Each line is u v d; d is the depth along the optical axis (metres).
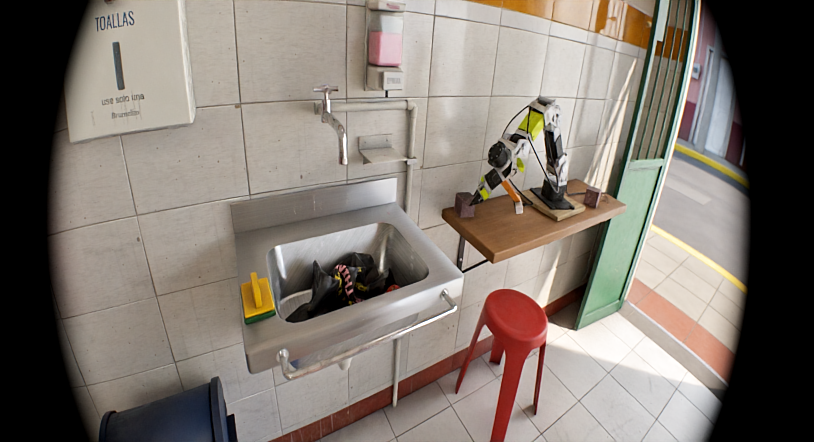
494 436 1.396
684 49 1.578
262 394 1.139
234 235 0.905
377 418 1.472
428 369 1.600
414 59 1.007
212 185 0.831
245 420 1.137
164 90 0.602
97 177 0.677
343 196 1.025
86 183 0.665
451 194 1.281
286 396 1.198
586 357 1.834
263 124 0.848
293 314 0.857
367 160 0.996
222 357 1.008
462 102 1.158
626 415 1.518
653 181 1.812
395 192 1.123
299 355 0.637
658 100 1.768
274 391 1.162
